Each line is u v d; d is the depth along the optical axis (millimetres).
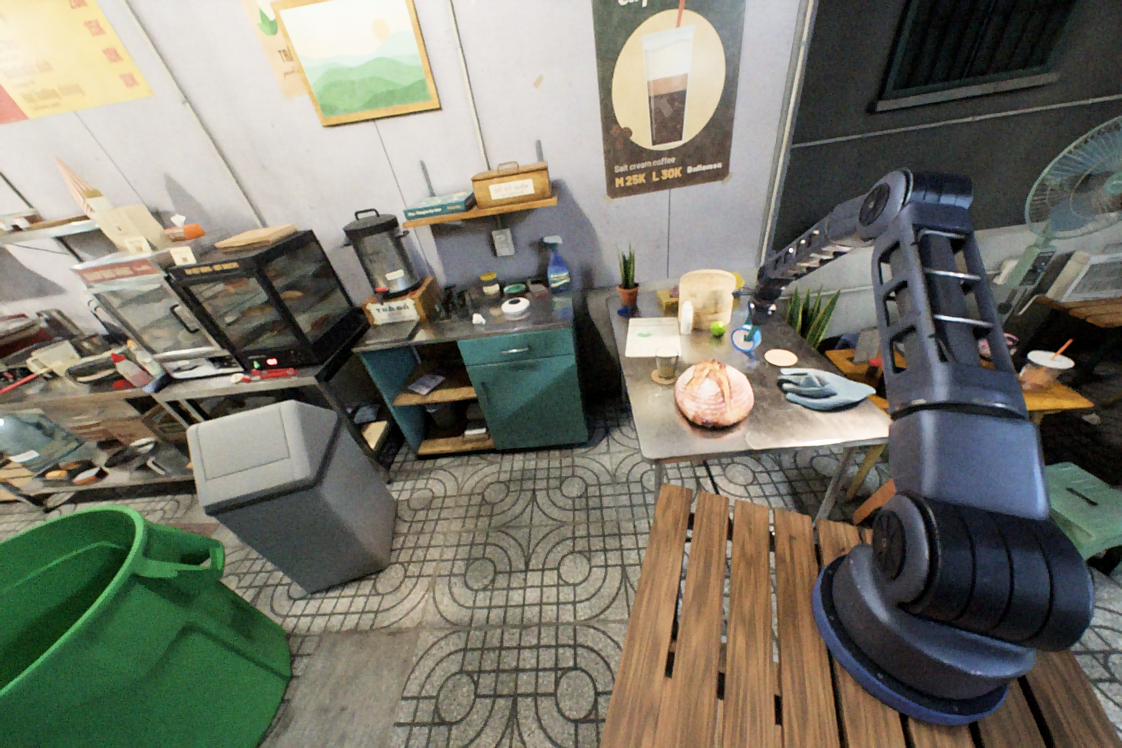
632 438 2016
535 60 1389
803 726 464
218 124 1522
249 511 1238
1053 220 1410
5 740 709
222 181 1649
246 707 1135
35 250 1848
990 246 1777
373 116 1486
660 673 527
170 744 959
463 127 1517
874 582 460
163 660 936
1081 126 2220
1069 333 2055
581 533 1607
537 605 1395
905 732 477
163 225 1760
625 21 1319
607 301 1780
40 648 1081
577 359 1807
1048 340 2083
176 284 1359
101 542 1113
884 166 2359
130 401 1632
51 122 1525
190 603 1019
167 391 1594
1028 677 471
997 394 408
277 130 1532
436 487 1935
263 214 1731
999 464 387
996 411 405
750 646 537
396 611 1452
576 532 1614
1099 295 1776
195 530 1925
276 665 1250
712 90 1432
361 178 1635
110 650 829
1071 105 2147
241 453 1210
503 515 1738
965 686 406
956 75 2080
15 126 1535
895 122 2220
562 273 1761
